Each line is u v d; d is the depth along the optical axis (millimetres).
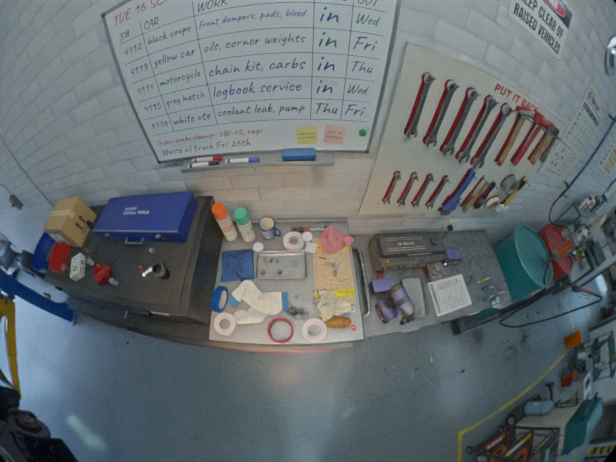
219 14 354
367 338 1704
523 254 1037
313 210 1113
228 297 857
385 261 1003
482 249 1217
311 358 1608
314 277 947
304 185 957
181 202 794
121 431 884
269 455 1055
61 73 295
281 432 1201
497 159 744
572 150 577
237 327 808
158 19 314
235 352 1609
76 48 259
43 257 778
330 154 780
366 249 1225
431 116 618
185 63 456
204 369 1487
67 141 545
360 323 829
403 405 1305
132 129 615
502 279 1069
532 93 438
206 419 1205
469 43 382
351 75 537
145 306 618
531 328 1499
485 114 545
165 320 798
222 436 1126
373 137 747
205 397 1332
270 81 549
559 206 1109
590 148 495
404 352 1604
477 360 1444
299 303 881
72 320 1431
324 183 950
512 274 1077
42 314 1337
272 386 1452
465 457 795
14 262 1631
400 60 489
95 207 895
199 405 1277
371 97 597
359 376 1504
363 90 578
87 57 311
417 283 1089
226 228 957
